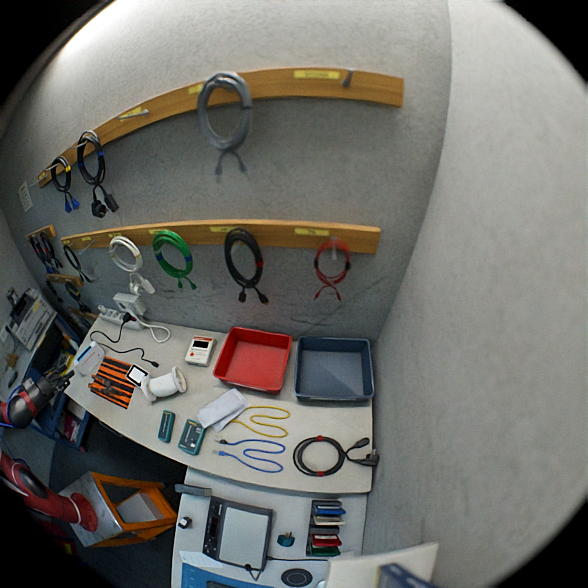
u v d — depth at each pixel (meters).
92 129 0.279
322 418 0.598
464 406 0.230
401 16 0.124
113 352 0.706
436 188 0.359
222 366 0.674
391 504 0.323
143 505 0.583
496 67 0.087
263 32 0.187
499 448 0.133
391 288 0.580
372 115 0.297
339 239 0.471
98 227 0.511
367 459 0.475
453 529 0.119
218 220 0.479
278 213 0.465
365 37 0.182
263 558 0.286
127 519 0.462
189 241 0.510
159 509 0.647
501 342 0.186
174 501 0.833
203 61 0.224
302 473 0.475
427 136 0.302
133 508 0.541
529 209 0.137
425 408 0.340
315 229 0.460
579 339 0.071
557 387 0.086
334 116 0.309
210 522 0.372
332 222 0.467
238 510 0.407
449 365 0.295
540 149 0.093
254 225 0.467
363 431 0.562
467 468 0.170
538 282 0.133
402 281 0.557
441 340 0.334
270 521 0.392
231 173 0.404
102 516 0.250
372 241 0.463
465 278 0.278
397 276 0.549
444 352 0.318
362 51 0.206
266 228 0.470
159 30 0.134
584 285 0.070
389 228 0.458
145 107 0.264
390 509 0.315
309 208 0.450
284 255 0.544
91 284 0.739
